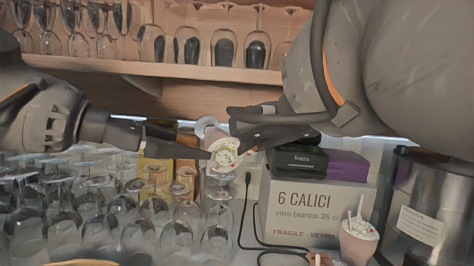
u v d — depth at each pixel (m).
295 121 0.137
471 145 0.073
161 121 0.755
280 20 0.709
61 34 0.759
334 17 0.112
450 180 0.430
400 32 0.063
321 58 0.113
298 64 0.149
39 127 0.246
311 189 0.573
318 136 0.626
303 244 0.605
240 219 0.712
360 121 0.136
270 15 0.708
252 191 0.841
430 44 0.059
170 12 0.724
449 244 0.439
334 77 0.125
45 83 0.253
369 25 0.079
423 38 0.059
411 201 0.486
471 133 0.068
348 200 0.575
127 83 0.777
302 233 0.599
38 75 0.263
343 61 0.115
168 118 0.785
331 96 0.123
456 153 0.084
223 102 0.770
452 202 0.430
